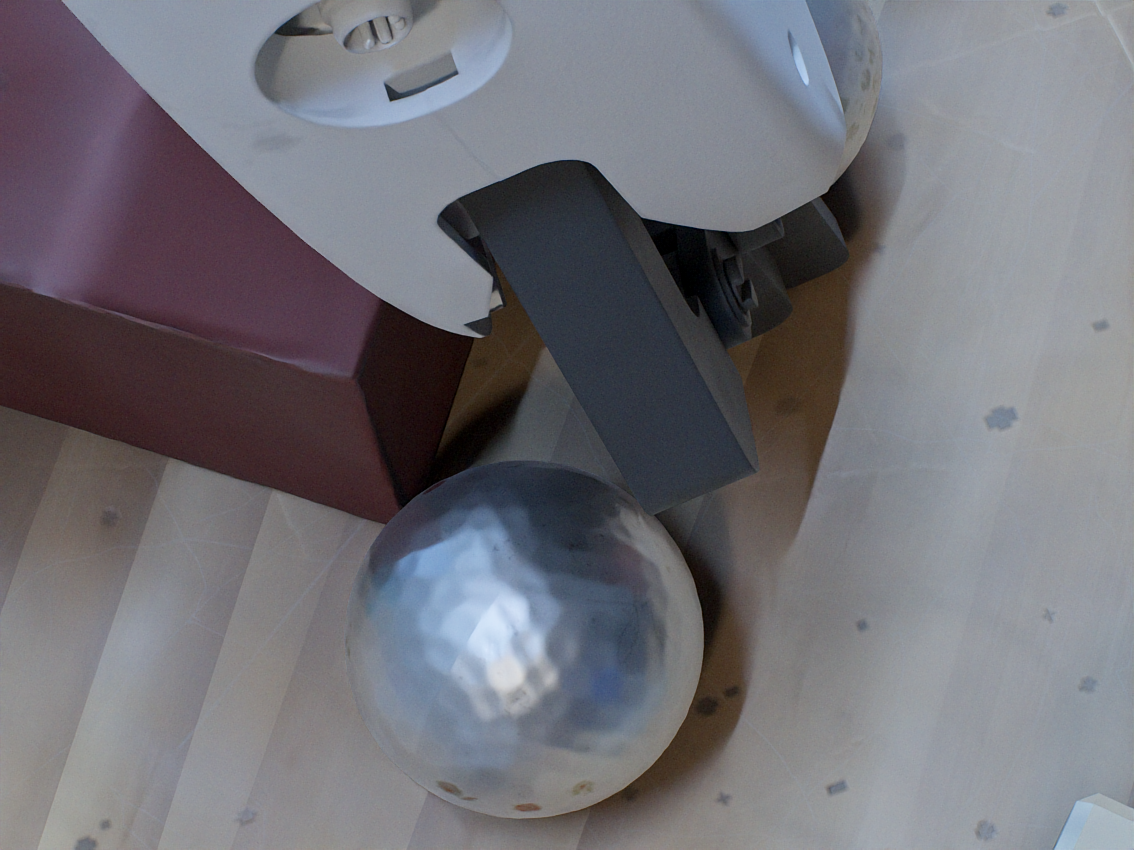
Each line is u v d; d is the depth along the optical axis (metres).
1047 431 0.366
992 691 0.355
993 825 0.349
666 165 0.258
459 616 0.318
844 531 0.363
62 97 0.333
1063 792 0.350
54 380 0.355
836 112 0.281
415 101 0.237
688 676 0.329
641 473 0.282
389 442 0.341
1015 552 0.361
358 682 0.329
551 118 0.243
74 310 0.327
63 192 0.328
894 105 0.384
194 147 0.329
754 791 0.352
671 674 0.325
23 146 0.331
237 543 0.366
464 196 0.261
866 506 0.364
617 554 0.323
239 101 0.230
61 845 0.353
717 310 0.297
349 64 0.238
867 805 0.350
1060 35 0.386
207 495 0.369
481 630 0.317
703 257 0.298
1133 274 0.373
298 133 0.235
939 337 0.372
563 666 0.317
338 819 0.353
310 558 0.365
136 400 0.351
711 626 0.359
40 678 0.361
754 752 0.353
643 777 0.353
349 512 0.364
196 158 0.329
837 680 0.356
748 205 0.274
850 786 0.351
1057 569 0.360
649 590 0.324
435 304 0.274
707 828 0.350
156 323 0.321
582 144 0.249
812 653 0.358
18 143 0.331
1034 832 0.348
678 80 0.245
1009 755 0.352
